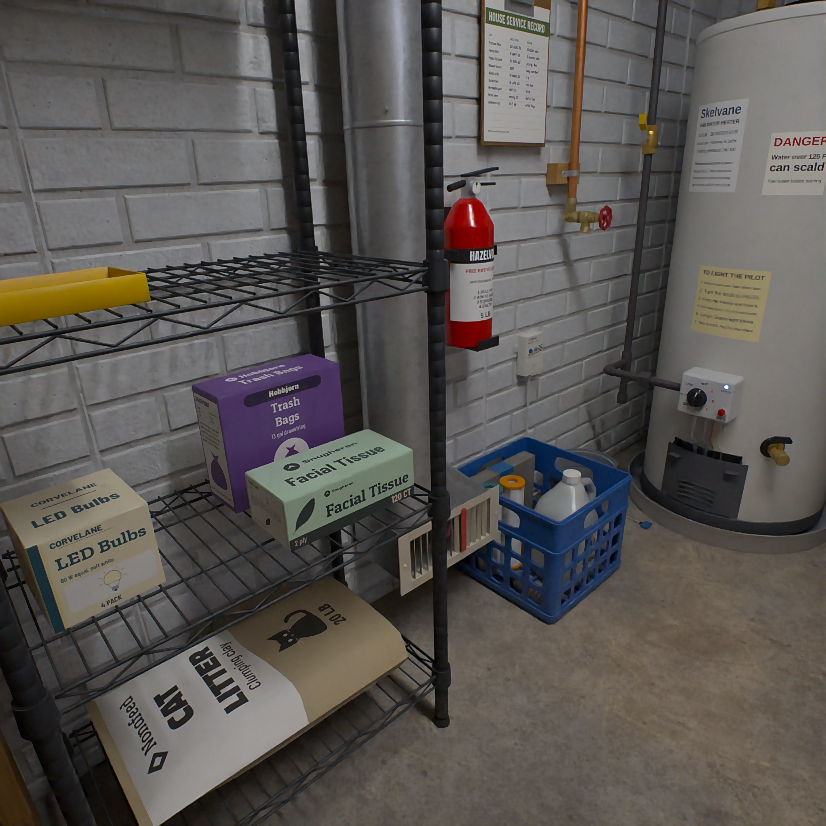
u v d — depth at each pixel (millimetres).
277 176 962
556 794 955
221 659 938
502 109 1236
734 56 1266
